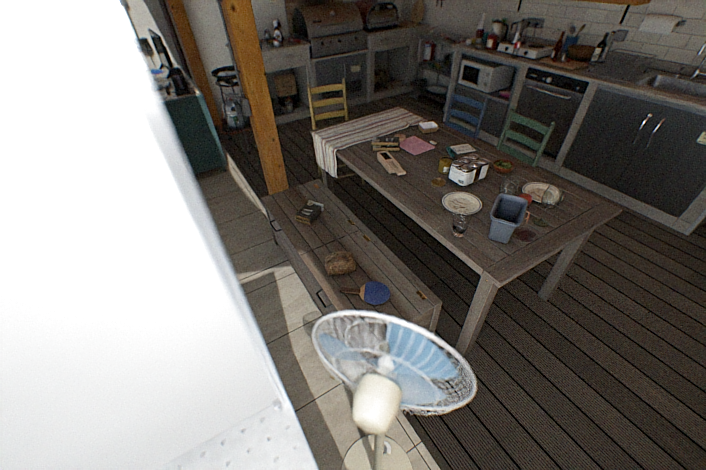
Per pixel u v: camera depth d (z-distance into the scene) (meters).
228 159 3.705
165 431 0.678
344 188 3.184
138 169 0.364
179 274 0.472
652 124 2.452
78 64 0.290
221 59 4.198
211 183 3.329
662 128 2.401
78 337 0.449
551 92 2.939
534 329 1.964
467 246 1.447
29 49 0.270
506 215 1.539
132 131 0.340
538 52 3.095
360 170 1.970
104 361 0.495
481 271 1.354
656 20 2.601
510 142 3.583
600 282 2.216
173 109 2.881
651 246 2.455
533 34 3.493
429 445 1.525
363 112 4.636
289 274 2.358
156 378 0.573
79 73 0.294
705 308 2.040
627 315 2.017
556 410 1.623
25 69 0.276
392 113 2.625
